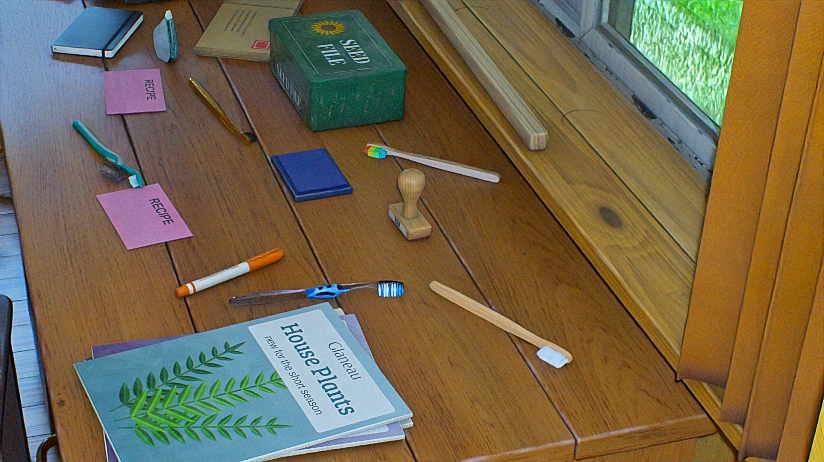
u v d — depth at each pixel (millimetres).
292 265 1586
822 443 845
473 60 1816
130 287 1538
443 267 1594
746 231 1212
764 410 1194
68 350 1440
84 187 1711
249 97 1926
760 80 1145
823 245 1102
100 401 1351
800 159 1113
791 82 1088
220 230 1641
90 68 1982
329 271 1578
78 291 1528
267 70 1998
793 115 1100
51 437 1485
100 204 1679
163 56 2005
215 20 2102
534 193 1739
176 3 2182
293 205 1695
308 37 1916
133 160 1770
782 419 1192
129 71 1974
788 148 1114
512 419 1375
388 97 1858
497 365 1446
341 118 1849
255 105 1907
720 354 1281
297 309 1489
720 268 1242
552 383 1424
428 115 1902
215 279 1539
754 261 1174
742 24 1128
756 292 1186
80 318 1487
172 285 1544
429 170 1777
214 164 1769
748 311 1198
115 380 1378
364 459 1318
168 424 1326
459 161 1799
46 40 2053
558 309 1533
